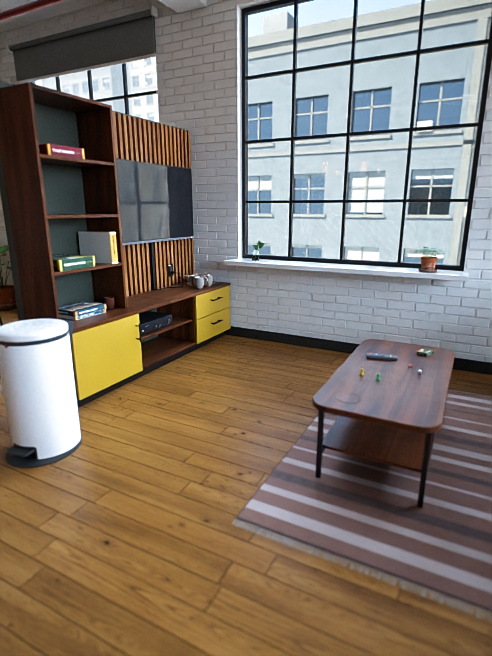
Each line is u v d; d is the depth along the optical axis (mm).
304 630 1357
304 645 1311
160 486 2059
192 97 4077
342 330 3931
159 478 2120
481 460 2259
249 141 4012
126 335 3092
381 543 1701
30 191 2534
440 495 1984
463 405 2888
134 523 1817
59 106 2813
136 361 3222
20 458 2262
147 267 3820
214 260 4389
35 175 2483
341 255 3863
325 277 3897
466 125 3202
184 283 4277
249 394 3075
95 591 1495
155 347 3790
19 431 2212
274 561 1622
